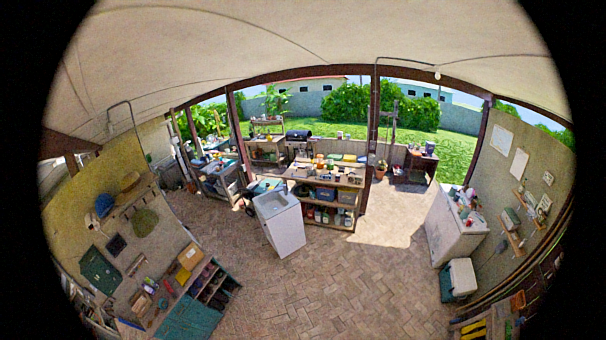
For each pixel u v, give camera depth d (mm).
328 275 1699
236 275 1699
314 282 1629
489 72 394
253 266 1850
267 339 969
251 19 369
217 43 497
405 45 625
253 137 4416
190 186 3364
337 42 765
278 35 583
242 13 309
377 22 413
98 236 293
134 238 631
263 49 791
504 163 757
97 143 972
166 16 140
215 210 2913
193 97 2466
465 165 3548
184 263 907
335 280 1625
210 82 1506
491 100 881
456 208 1274
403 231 2106
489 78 491
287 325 1141
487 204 1026
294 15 393
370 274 1615
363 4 291
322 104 8958
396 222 2298
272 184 2615
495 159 930
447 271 1109
